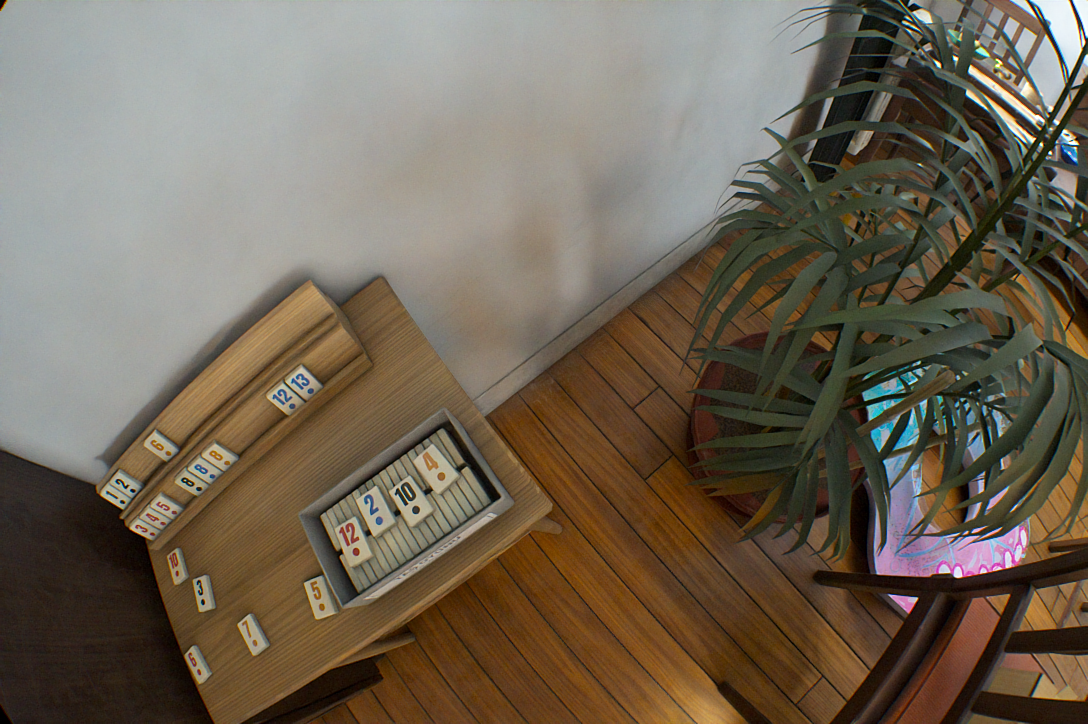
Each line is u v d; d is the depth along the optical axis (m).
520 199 0.621
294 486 0.414
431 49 0.358
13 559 0.171
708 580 0.871
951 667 0.351
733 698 0.667
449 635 0.857
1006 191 0.248
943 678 0.346
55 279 0.215
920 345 0.216
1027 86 0.640
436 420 0.395
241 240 0.364
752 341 0.898
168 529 0.376
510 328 0.876
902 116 1.605
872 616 0.770
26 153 0.137
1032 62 0.820
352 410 0.450
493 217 0.612
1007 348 0.162
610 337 1.160
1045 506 0.766
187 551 0.381
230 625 0.342
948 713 0.240
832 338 1.103
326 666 0.328
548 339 1.029
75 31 0.117
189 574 0.368
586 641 0.836
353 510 0.369
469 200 0.557
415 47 0.345
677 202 0.955
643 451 1.019
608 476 1.001
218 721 0.285
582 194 0.709
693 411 0.823
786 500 0.426
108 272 0.262
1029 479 0.161
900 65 0.683
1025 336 0.165
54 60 0.116
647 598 0.868
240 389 0.414
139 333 0.326
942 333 0.217
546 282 0.841
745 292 0.378
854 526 0.876
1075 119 0.642
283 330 0.418
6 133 0.112
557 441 1.052
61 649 0.172
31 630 0.149
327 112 0.338
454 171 0.503
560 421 1.070
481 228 0.613
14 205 0.148
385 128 0.396
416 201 0.498
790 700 0.715
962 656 0.353
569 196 0.691
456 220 0.568
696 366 1.103
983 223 0.287
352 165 0.402
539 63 0.453
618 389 1.094
